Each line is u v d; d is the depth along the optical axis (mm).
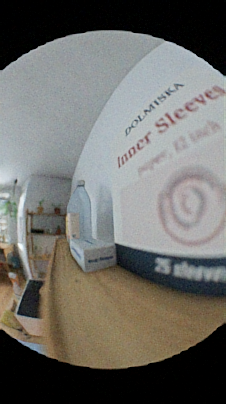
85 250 151
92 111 595
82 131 809
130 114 253
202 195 62
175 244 82
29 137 686
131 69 213
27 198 1376
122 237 170
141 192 138
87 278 120
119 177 196
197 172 67
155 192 116
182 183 83
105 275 132
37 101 347
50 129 691
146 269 110
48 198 1588
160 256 96
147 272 107
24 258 1162
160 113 97
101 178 429
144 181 134
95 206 469
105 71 242
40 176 1574
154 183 118
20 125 488
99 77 290
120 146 200
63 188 1771
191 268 58
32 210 1390
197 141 61
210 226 52
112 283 107
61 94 373
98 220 422
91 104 525
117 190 199
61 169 1474
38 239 1331
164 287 76
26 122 494
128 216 161
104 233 360
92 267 149
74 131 792
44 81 201
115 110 363
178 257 75
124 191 177
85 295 77
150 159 124
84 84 334
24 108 343
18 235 1546
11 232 1526
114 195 209
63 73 197
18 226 1601
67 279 109
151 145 121
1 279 633
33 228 1331
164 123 95
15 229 1613
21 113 372
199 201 65
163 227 100
